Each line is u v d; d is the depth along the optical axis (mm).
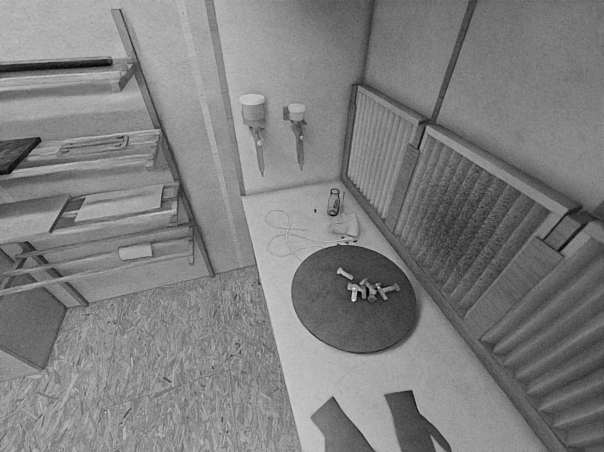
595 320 539
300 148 1202
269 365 1549
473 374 788
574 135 531
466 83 738
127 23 991
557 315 616
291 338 864
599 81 480
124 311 1792
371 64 1150
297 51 1080
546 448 659
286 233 1223
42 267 1293
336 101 1269
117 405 1387
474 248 787
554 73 542
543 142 587
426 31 833
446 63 787
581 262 543
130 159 984
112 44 1016
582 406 594
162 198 1258
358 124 1300
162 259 1343
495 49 645
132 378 1485
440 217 895
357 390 753
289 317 919
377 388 758
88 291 1769
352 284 944
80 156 1232
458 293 885
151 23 1012
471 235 799
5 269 1393
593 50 479
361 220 1311
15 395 1409
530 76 585
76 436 1285
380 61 1086
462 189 775
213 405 1395
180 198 1534
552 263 566
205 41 1099
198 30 1069
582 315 552
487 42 660
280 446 1273
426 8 815
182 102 1219
